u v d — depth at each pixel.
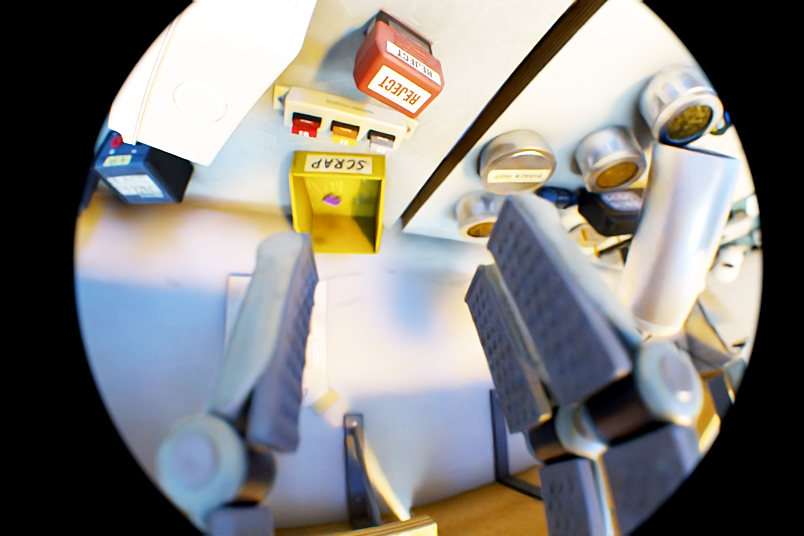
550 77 0.178
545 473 0.055
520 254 0.061
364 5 0.128
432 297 0.427
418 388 0.367
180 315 0.271
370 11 0.132
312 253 0.068
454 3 0.129
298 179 0.256
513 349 0.065
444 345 0.407
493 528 0.236
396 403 0.347
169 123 0.090
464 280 0.464
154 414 0.220
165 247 0.284
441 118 0.219
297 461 0.272
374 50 0.111
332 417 0.308
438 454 0.343
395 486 0.305
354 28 0.142
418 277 0.428
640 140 0.233
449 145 0.251
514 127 0.230
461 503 0.303
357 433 0.301
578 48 0.151
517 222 0.062
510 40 0.152
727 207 0.154
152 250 0.275
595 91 0.185
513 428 0.063
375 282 0.395
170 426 0.224
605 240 0.471
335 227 0.347
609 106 0.198
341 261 0.384
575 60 0.161
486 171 0.251
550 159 0.235
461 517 0.268
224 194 0.291
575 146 0.251
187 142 0.104
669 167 0.173
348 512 0.270
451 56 0.165
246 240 0.336
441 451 0.347
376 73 0.118
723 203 0.152
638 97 0.183
